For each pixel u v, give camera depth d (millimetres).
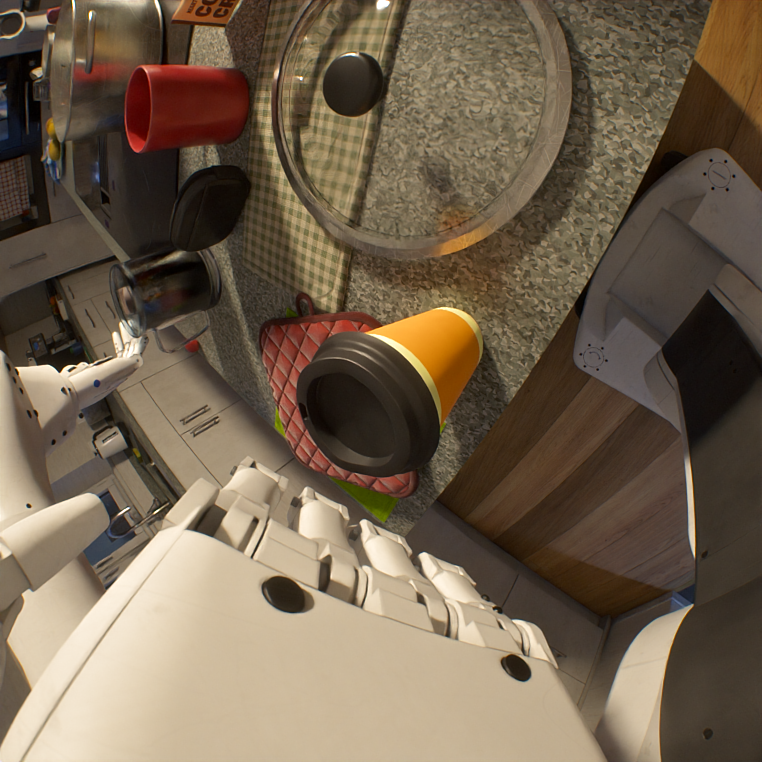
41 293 2399
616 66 122
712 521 173
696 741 63
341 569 56
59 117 349
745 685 62
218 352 505
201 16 217
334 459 194
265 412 485
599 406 1084
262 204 318
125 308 371
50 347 1919
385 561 79
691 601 1042
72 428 287
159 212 457
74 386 299
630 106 128
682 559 1031
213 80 239
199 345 542
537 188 172
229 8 223
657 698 99
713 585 136
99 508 66
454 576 88
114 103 315
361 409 178
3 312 2124
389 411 157
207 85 235
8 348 2165
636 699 110
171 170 394
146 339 408
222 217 321
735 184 385
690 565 1012
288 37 203
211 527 52
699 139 592
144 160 434
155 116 215
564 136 152
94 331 1886
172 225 299
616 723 106
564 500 1310
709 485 200
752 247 405
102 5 218
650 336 603
